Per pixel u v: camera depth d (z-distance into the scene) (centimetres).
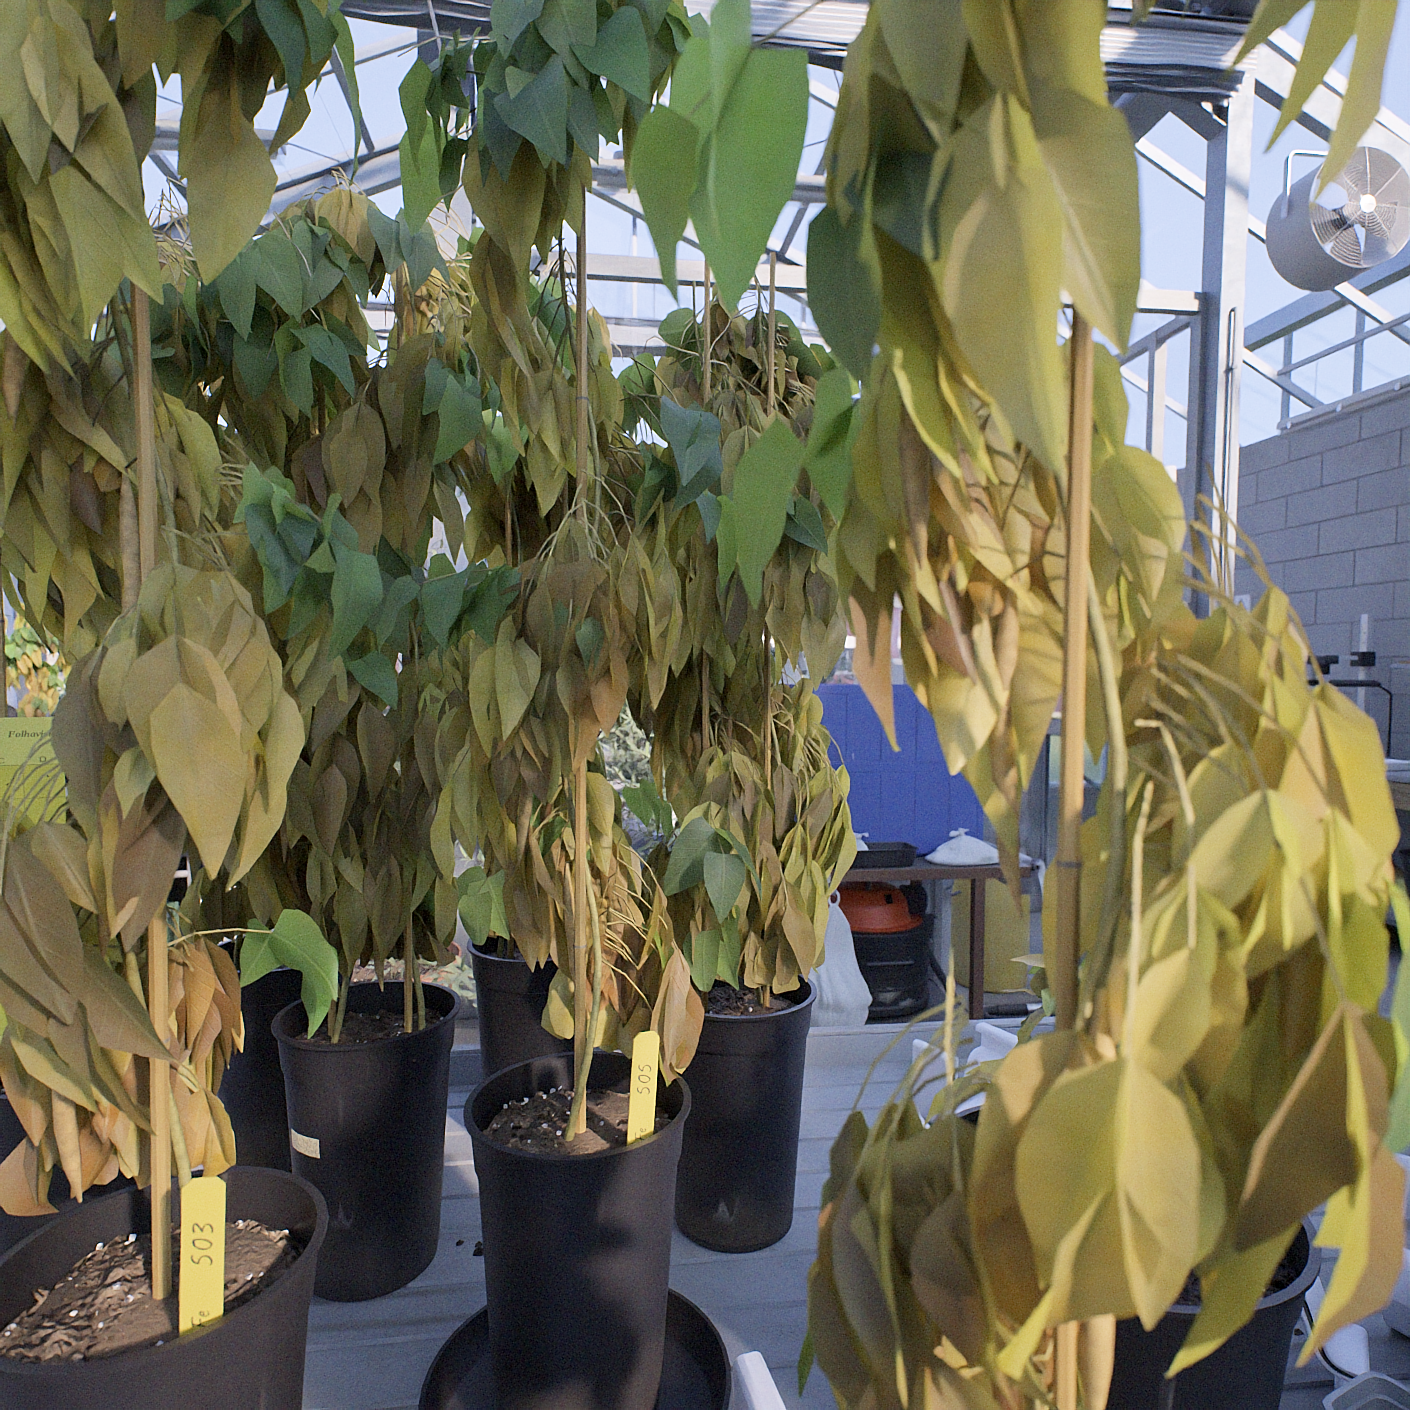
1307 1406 66.4
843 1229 25.8
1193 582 26.4
